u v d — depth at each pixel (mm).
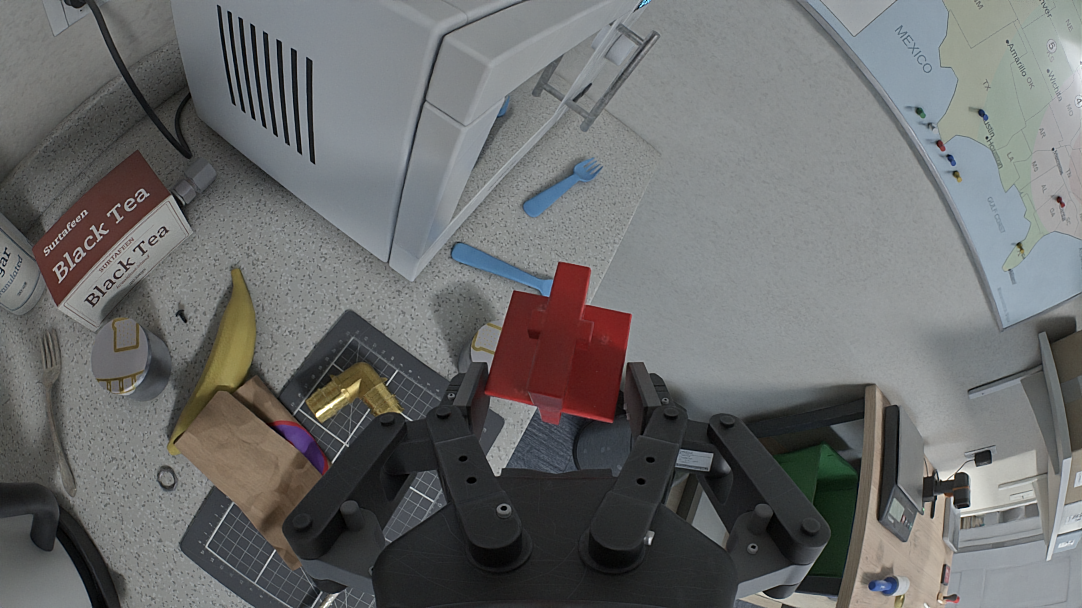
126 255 220
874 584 487
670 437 113
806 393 929
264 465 244
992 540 1036
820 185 533
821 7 334
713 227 709
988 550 1014
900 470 615
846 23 330
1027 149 255
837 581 555
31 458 142
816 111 452
